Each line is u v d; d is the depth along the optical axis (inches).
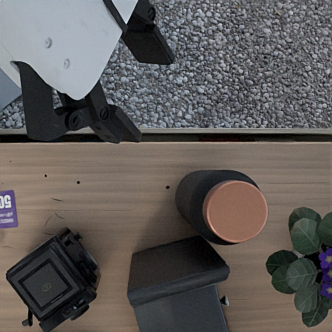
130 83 64.51
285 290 25.61
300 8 66.47
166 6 65.05
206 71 65.48
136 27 13.31
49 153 27.95
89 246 28.12
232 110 65.56
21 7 8.80
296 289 24.62
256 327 28.91
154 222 28.43
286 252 26.06
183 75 65.16
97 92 11.73
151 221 28.42
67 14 9.75
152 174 28.44
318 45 66.80
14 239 27.76
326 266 23.95
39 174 27.90
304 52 66.63
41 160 27.91
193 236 28.28
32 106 10.59
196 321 20.21
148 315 20.11
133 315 28.31
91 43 10.64
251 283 28.89
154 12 13.25
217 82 65.43
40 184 27.90
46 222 27.88
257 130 36.57
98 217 28.17
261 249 28.95
